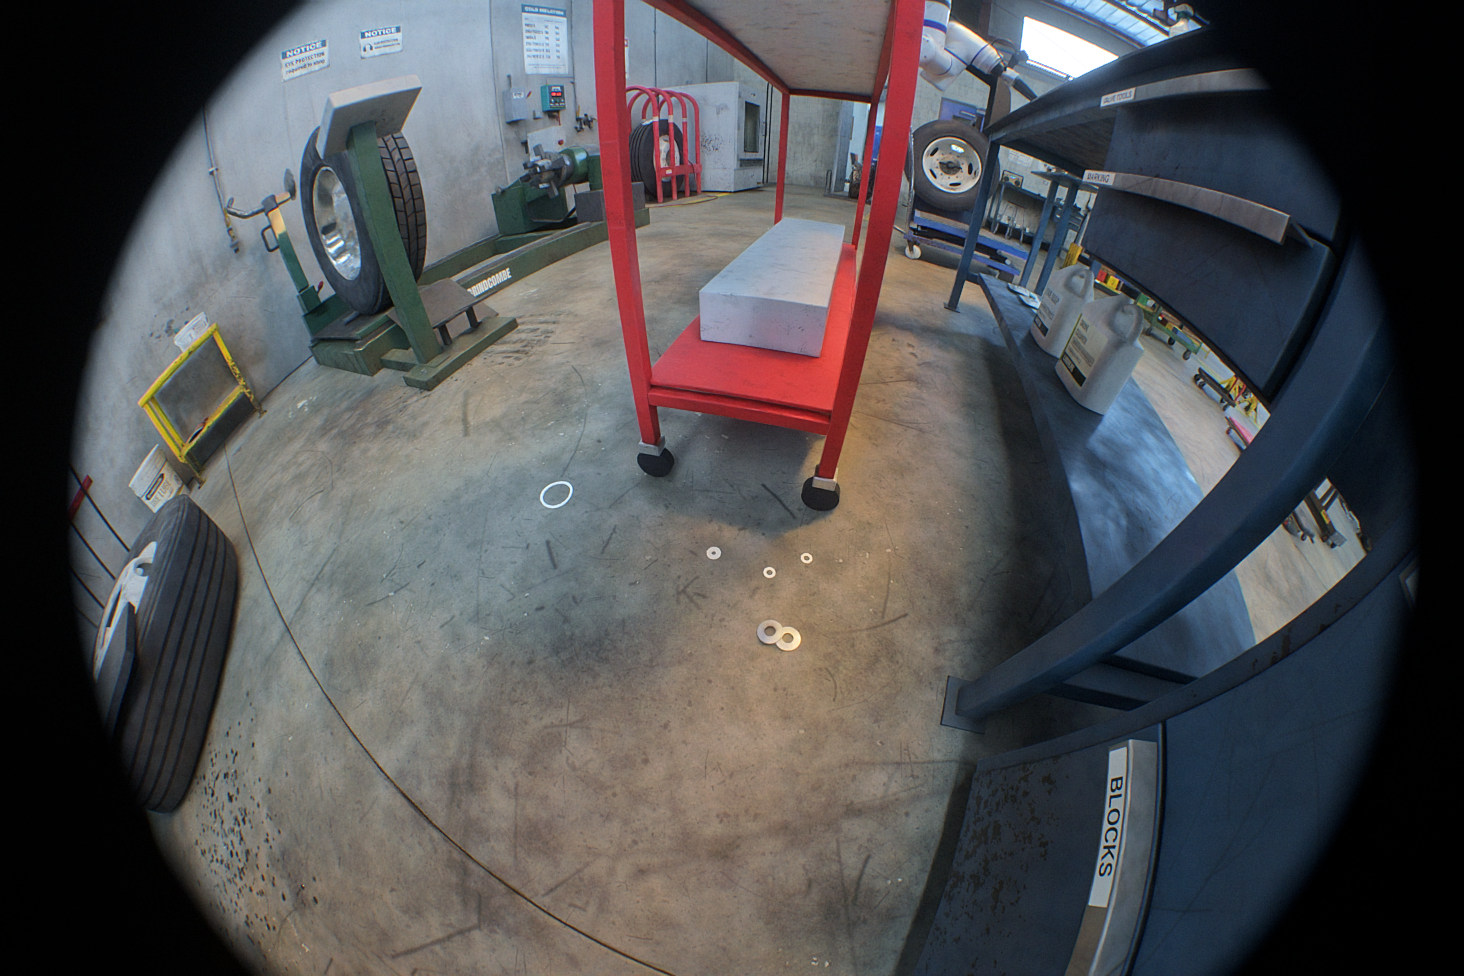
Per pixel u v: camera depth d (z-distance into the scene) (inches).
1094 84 7.84
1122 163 8.63
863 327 17.42
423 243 41.23
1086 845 6.05
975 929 7.67
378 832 11.79
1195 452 40.42
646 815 15.87
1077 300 26.71
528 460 31.44
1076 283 27.03
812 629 22.92
